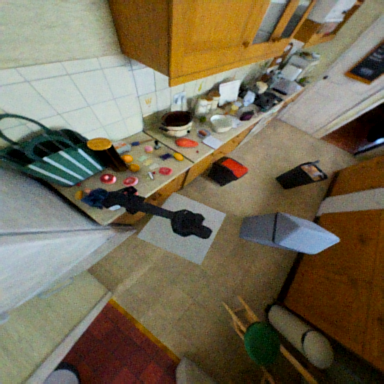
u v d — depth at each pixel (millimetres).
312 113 2733
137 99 844
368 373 975
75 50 510
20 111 532
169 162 982
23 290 536
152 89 862
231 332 1231
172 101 1071
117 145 899
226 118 1214
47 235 393
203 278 1399
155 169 934
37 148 641
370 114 3564
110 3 472
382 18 1635
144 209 456
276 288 1461
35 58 462
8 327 609
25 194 530
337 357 1125
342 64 2062
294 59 2010
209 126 1260
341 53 1989
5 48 410
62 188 771
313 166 1857
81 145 632
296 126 3082
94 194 742
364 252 1151
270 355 874
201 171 1740
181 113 1090
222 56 675
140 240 1476
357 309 915
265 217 1363
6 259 307
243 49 743
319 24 1213
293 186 1994
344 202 1746
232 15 535
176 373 1035
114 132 922
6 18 376
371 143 3334
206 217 978
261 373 1136
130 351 1079
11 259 320
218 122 1255
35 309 737
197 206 1008
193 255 844
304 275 1358
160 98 964
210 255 1516
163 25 433
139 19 459
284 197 2083
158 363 1072
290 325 1117
